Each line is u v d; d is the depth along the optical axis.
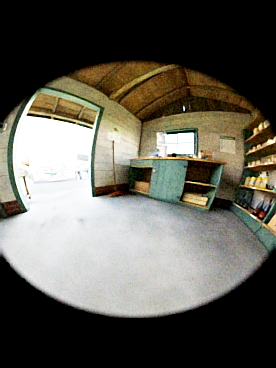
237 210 0.602
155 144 1.517
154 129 1.398
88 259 0.226
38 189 1.166
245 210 0.432
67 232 0.372
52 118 0.527
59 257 0.171
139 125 1.478
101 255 0.272
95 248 0.312
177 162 0.921
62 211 0.612
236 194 0.705
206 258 0.206
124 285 0.118
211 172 0.931
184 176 0.909
